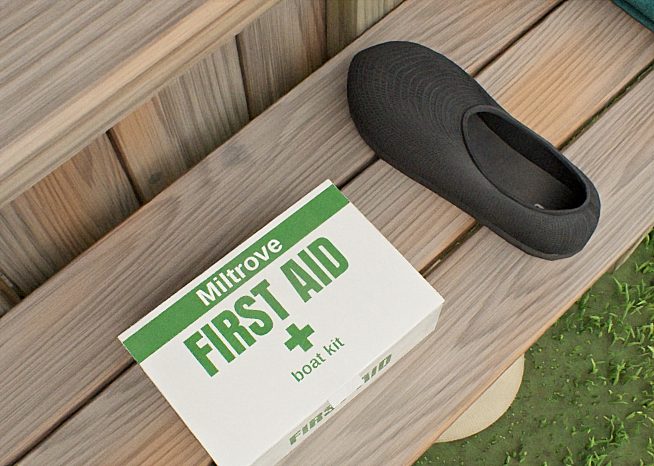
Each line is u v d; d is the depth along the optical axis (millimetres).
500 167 769
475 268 751
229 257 677
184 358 645
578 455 1199
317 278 670
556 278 747
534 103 819
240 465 613
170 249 758
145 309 735
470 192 733
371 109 754
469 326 730
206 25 270
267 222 768
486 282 746
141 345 649
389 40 848
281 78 910
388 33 851
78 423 696
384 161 793
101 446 689
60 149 260
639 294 1276
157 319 657
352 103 776
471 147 719
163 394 634
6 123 251
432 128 727
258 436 621
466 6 865
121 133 769
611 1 864
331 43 907
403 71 754
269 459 651
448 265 752
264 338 651
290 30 855
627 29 853
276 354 646
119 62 259
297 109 816
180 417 639
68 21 265
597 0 868
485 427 1206
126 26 264
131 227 766
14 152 249
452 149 721
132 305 737
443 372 714
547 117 812
